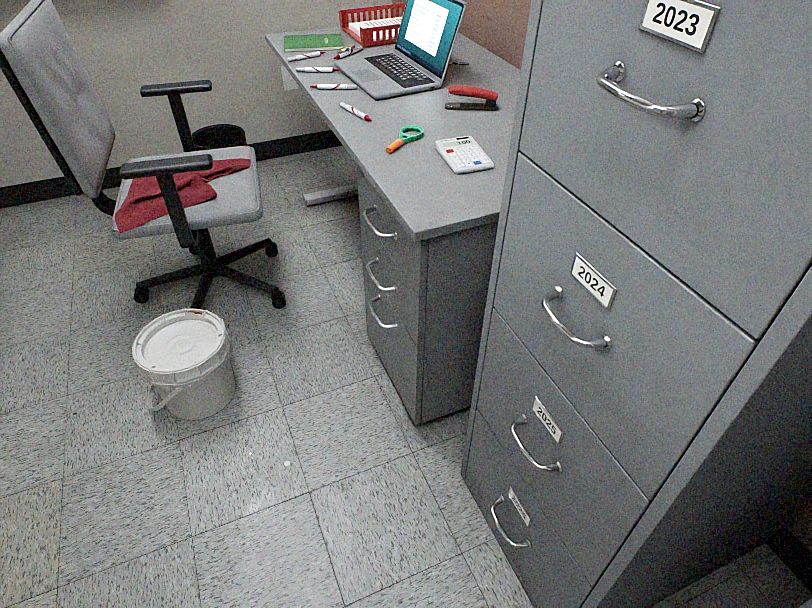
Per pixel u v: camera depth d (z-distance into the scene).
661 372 0.632
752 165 0.461
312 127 2.786
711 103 0.481
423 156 1.298
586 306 0.734
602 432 0.779
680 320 0.584
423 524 1.364
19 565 1.282
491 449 1.203
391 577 1.268
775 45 0.418
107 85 2.295
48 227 2.323
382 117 1.463
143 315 1.922
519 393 0.997
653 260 0.599
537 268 0.824
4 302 1.967
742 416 0.557
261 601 1.228
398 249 1.251
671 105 0.492
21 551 1.306
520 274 0.877
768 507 1.001
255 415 1.608
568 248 0.737
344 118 1.456
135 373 1.723
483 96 1.476
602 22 0.574
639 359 0.662
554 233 0.758
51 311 1.933
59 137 1.343
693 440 0.623
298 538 1.335
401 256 1.244
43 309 1.941
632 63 0.551
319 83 1.644
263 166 2.739
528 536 1.138
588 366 0.768
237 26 2.352
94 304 1.962
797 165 0.427
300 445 1.531
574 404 0.829
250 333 1.859
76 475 1.457
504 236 0.897
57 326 1.877
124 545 1.319
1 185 2.375
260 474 1.463
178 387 1.444
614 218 0.637
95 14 2.124
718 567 1.268
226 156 1.844
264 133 2.704
